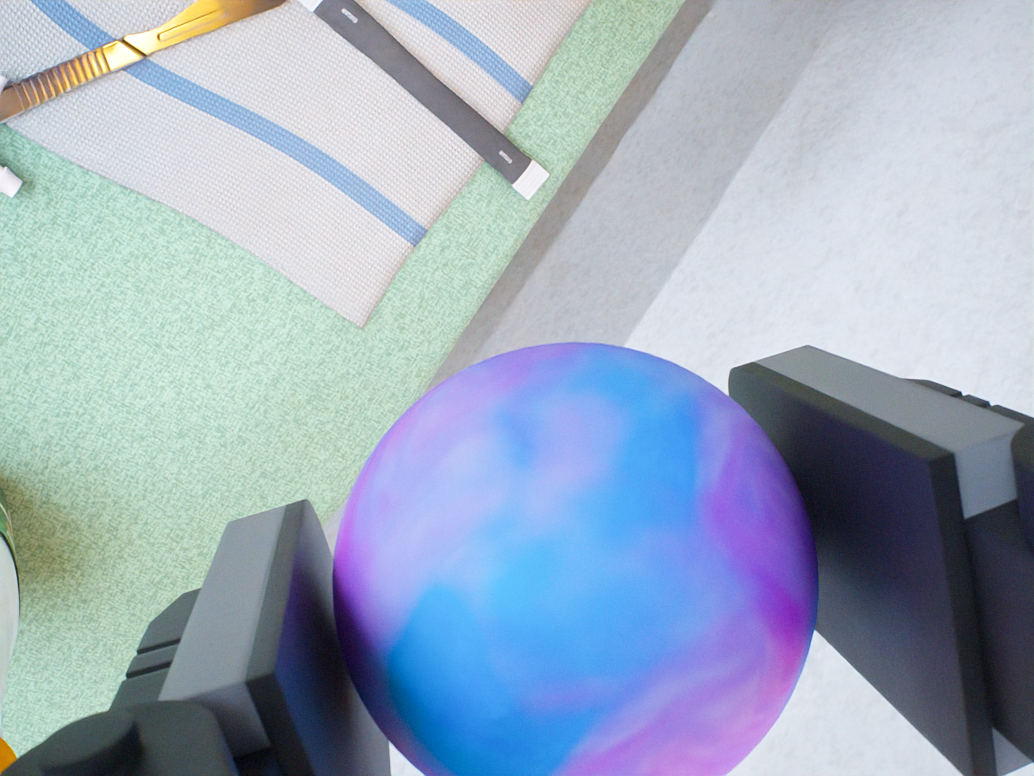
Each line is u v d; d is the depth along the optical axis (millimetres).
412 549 68
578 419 69
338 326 375
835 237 459
